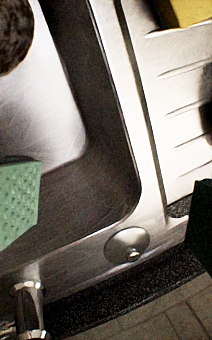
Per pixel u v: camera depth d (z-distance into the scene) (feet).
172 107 0.869
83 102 1.225
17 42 1.022
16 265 0.970
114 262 1.097
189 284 1.146
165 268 1.212
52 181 1.381
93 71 0.850
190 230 0.269
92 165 1.361
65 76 1.247
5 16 0.990
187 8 0.598
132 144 0.863
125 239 1.038
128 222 1.030
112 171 1.195
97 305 1.142
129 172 1.021
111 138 1.043
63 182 1.346
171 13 0.613
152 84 0.804
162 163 0.971
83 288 1.143
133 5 0.663
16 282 0.987
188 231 0.280
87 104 1.165
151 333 0.996
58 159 1.454
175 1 0.579
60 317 1.130
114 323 1.088
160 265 1.236
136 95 0.783
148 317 1.068
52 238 1.045
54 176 1.415
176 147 0.951
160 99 0.840
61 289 1.106
